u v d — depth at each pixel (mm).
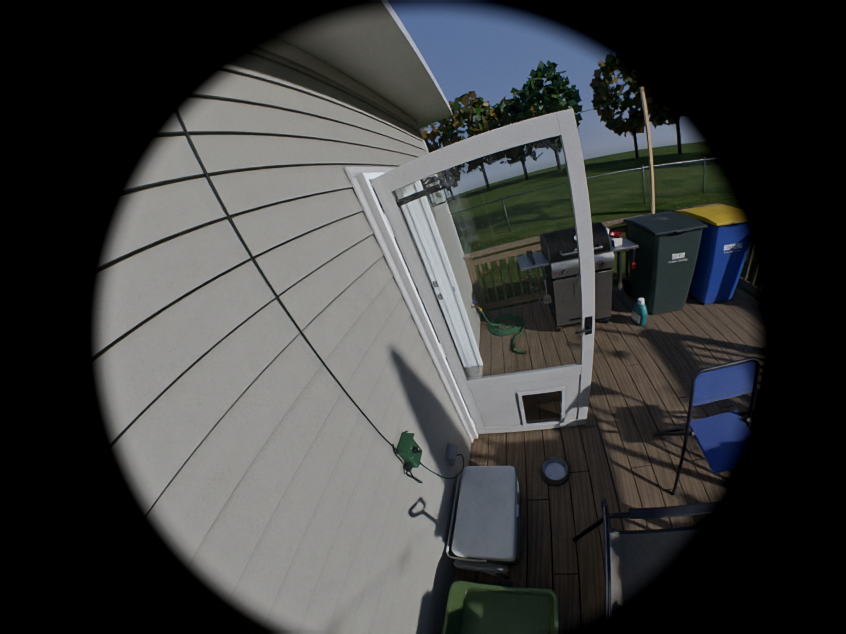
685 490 979
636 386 1716
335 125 875
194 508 284
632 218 2173
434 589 923
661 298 2092
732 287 1744
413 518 933
